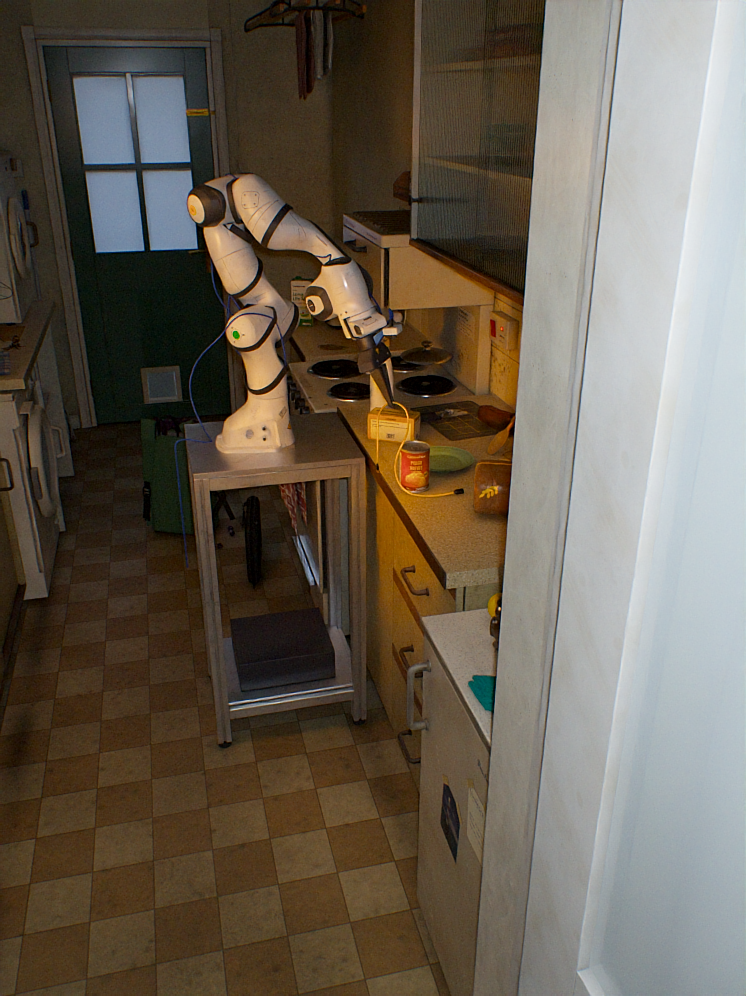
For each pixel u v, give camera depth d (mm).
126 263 4866
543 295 866
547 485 904
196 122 4656
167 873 2210
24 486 3188
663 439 619
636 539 654
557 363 851
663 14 549
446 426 2564
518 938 1095
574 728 792
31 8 4269
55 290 4832
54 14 4302
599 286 660
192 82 4573
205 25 4478
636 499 648
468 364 2903
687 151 544
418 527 1972
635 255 611
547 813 873
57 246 4729
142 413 5240
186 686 2909
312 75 4085
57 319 4898
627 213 613
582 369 770
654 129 573
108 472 4561
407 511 2048
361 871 2215
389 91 3676
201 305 5071
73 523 4018
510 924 1166
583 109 750
